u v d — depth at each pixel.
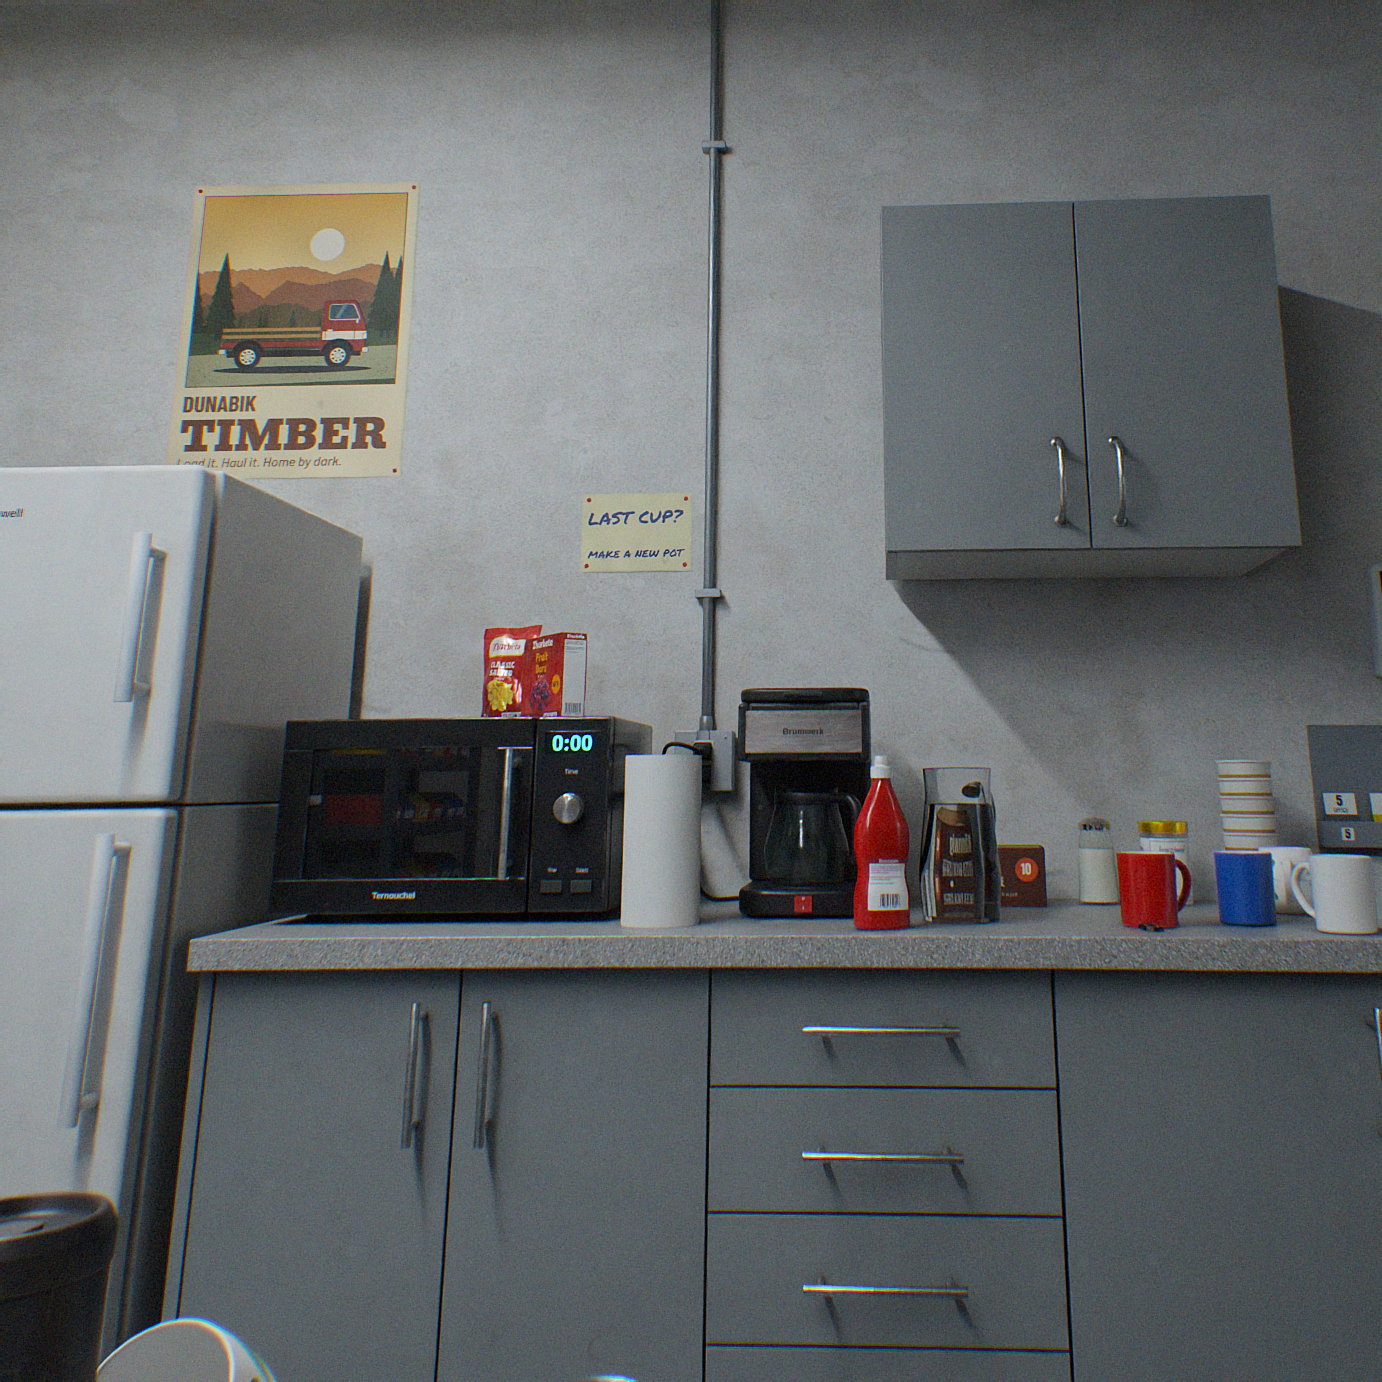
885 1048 1.795
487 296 2.733
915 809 2.448
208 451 2.684
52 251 2.807
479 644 2.564
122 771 1.868
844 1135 1.773
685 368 2.673
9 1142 1.763
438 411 2.680
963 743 2.471
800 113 2.793
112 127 2.869
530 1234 1.766
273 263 2.774
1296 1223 1.722
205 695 1.968
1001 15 2.821
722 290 2.709
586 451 2.643
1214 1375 1.687
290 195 2.809
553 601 2.576
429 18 2.892
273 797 2.180
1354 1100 1.751
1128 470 2.226
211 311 2.756
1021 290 2.311
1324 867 1.837
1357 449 2.561
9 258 2.809
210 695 1.982
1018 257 2.326
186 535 1.944
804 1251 1.744
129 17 2.930
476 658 2.558
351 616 2.502
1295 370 2.605
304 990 1.853
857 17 2.838
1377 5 2.778
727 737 2.447
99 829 1.851
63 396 2.730
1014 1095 1.773
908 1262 1.734
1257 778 2.249
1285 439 2.224
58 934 1.821
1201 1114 1.756
